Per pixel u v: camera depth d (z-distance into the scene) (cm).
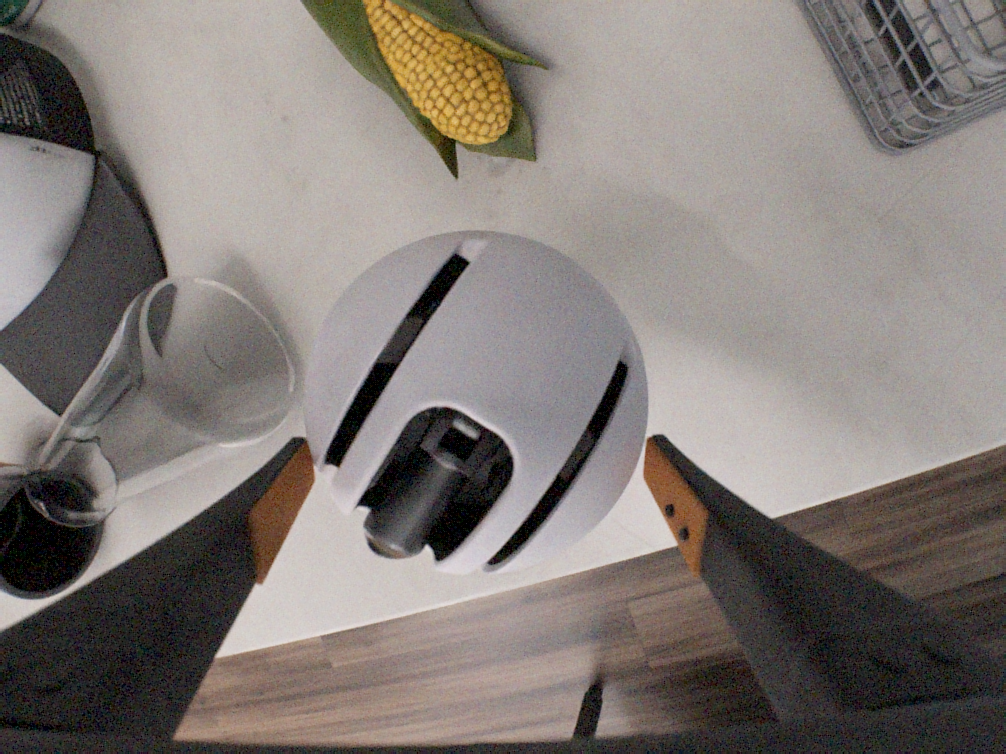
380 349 10.7
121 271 33.0
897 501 106.0
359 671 140.5
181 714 7.2
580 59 26.6
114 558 37.2
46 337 33.3
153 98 33.3
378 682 139.3
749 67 24.8
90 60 34.4
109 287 32.9
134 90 33.6
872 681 6.2
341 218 30.5
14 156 28.2
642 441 12.9
